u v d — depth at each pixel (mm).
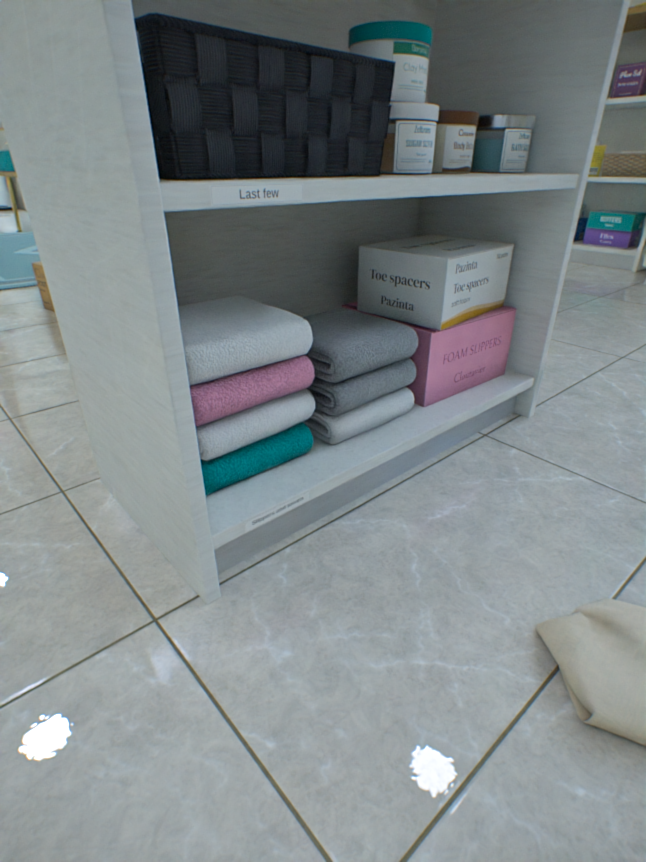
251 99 407
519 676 459
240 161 423
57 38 346
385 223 904
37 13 357
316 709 430
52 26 346
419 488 723
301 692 444
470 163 683
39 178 478
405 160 581
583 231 2440
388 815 361
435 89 848
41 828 354
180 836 349
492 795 373
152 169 336
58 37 344
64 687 446
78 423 892
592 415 935
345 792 374
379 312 785
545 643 478
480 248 754
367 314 805
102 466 687
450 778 383
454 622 513
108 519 655
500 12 737
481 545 616
